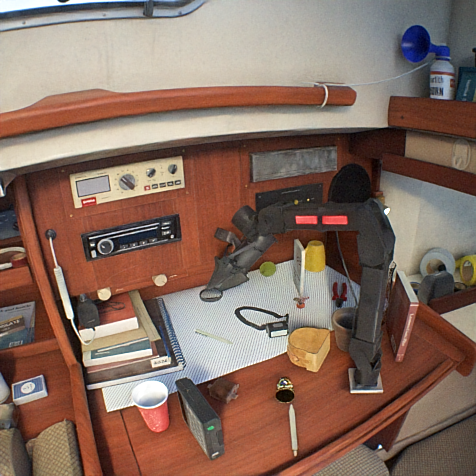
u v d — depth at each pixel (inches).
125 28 17.14
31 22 14.19
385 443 34.63
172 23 18.23
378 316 26.59
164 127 21.83
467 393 37.96
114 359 33.13
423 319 38.06
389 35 25.83
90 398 29.52
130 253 32.14
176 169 30.60
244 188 35.44
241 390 30.91
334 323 33.97
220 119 23.42
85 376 31.22
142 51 18.41
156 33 18.16
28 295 43.04
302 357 32.72
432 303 37.27
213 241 36.04
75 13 15.11
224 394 29.13
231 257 31.26
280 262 55.92
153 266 33.75
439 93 26.89
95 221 29.48
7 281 28.82
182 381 25.36
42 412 25.47
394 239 25.42
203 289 47.90
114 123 20.07
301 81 24.66
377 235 23.56
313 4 21.37
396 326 33.44
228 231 33.64
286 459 23.30
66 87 17.40
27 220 25.58
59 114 16.21
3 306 41.55
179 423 27.20
